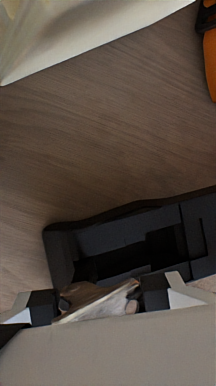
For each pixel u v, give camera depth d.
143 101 0.208
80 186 0.201
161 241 0.207
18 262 0.194
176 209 0.189
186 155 0.216
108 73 0.202
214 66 0.200
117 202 0.206
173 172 0.215
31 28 0.081
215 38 0.197
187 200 0.189
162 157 0.212
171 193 0.215
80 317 0.129
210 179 0.221
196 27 0.211
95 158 0.202
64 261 0.183
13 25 0.096
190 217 0.190
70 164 0.199
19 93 0.190
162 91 0.211
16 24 0.092
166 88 0.211
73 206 0.200
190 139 0.217
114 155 0.205
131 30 0.182
